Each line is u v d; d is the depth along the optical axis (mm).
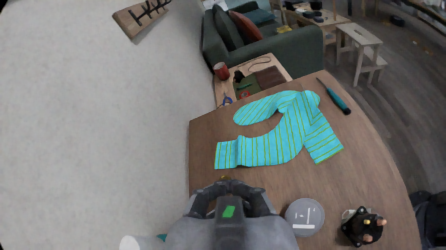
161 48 448
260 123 348
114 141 202
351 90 1112
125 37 278
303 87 345
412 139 641
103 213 137
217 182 179
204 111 654
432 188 382
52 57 102
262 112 360
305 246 180
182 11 868
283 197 243
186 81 573
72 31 133
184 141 418
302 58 984
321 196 216
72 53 139
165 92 403
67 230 78
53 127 104
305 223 179
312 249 172
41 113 88
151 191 240
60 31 108
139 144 256
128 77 271
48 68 98
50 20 82
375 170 190
